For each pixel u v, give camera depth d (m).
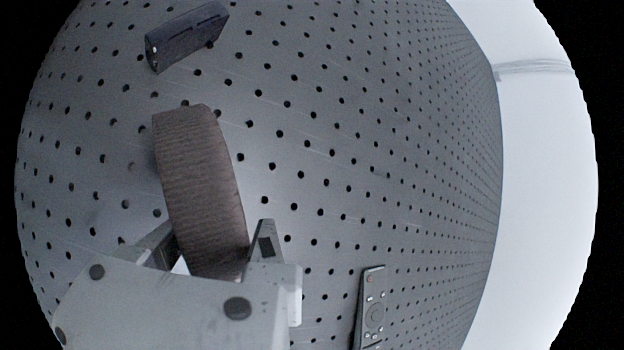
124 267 0.052
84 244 0.110
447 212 0.331
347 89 0.223
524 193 0.479
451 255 0.350
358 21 0.234
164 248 0.081
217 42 0.158
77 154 0.110
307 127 0.202
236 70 0.168
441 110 0.322
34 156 0.077
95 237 0.116
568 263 0.268
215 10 0.119
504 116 0.563
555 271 0.312
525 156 0.487
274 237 0.091
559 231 0.337
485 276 0.506
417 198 0.283
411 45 0.287
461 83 0.380
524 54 0.417
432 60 0.318
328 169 0.213
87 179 0.113
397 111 0.262
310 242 0.205
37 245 0.077
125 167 0.130
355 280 0.234
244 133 0.175
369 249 0.242
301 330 0.203
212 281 0.053
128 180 0.132
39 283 0.068
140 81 0.131
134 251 0.069
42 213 0.085
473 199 0.399
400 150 0.264
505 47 0.455
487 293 0.508
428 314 0.327
